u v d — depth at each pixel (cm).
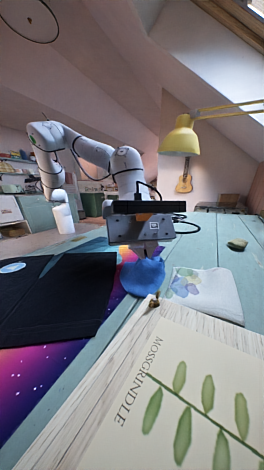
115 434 9.4
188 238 53.3
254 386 11.6
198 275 30.0
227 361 13.2
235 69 72.3
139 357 13.6
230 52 70.6
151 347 14.4
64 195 80.1
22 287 27.2
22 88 148.8
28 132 42.0
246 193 148.4
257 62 68.7
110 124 254.1
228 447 8.9
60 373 14.9
